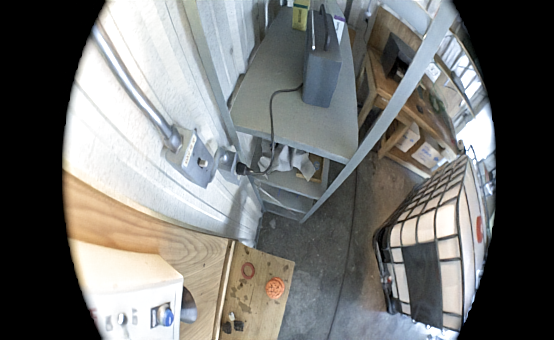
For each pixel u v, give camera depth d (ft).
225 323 1.619
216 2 0.771
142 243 0.494
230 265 1.936
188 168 0.751
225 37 1.089
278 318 1.743
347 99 1.494
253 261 1.978
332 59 0.994
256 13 1.495
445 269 1.401
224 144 1.533
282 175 2.516
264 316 1.751
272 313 1.766
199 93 0.920
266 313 1.765
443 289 1.348
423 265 2.120
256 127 1.386
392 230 3.807
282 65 1.620
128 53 0.295
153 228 0.589
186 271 0.948
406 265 2.820
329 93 1.273
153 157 0.660
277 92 1.478
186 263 0.950
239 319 1.723
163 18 0.385
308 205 3.571
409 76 0.470
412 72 0.443
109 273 0.177
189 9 0.486
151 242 0.568
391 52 2.814
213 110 1.268
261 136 1.442
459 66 1.565
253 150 2.893
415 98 3.226
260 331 1.676
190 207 1.156
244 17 1.248
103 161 0.292
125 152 0.427
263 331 1.677
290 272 1.938
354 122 1.413
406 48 2.486
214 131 1.265
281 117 1.414
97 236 0.206
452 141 2.869
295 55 1.679
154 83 0.539
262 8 1.501
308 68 1.120
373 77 3.414
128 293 0.220
